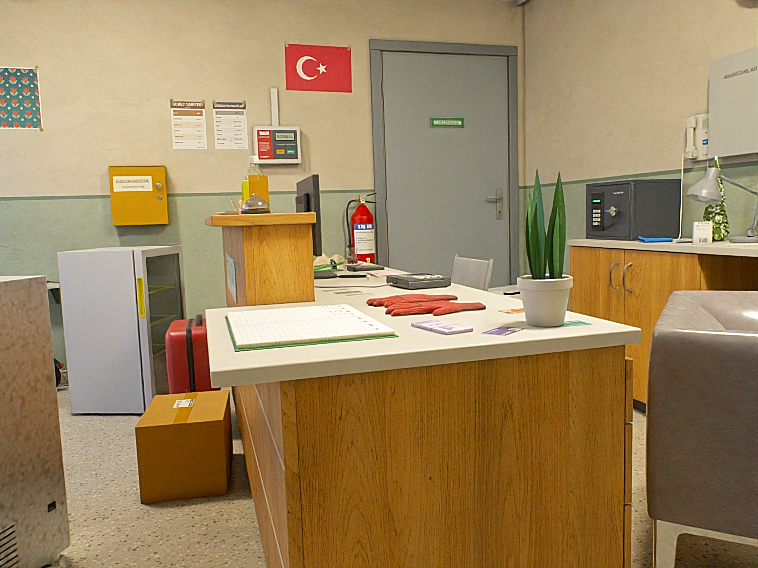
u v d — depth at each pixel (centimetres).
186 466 220.2
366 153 429.6
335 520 108.1
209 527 200.2
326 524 107.7
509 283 470.0
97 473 246.8
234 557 181.9
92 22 374.5
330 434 106.3
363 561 110.3
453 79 440.9
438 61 436.5
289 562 106.5
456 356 109.4
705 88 297.5
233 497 221.3
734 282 259.0
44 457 175.8
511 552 118.8
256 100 405.6
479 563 117.0
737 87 270.8
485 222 458.4
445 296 167.2
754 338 124.1
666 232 309.2
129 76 383.0
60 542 181.6
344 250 431.8
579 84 393.3
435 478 112.7
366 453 108.5
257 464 165.1
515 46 450.1
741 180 281.2
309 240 172.6
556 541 121.5
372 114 426.2
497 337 115.9
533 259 123.3
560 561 122.2
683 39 308.8
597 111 377.6
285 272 171.5
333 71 417.8
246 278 168.7
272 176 413.1
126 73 382.4
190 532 197.4
